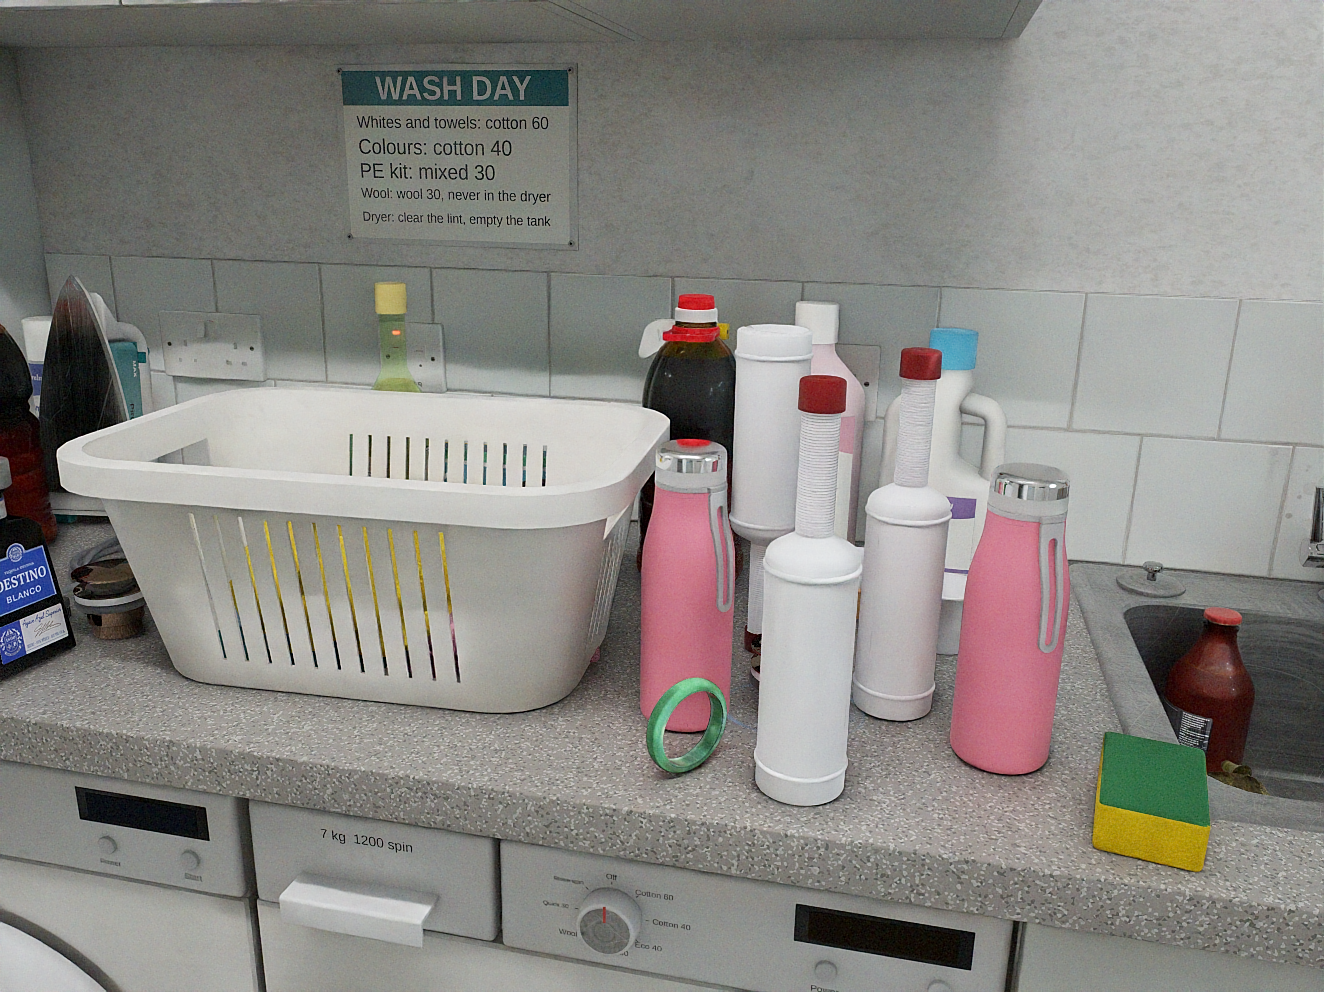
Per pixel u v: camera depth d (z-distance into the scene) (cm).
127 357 128.9
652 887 80.6
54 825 93.0
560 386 131.6
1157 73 108.6
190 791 88.6
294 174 132.9
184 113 134.1
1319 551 109.5
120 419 125.3
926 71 113.5
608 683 91.7
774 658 72.2
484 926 85.2
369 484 76.7
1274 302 111.1
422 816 77.9
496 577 80.1
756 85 117.7
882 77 114.6
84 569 97.7
